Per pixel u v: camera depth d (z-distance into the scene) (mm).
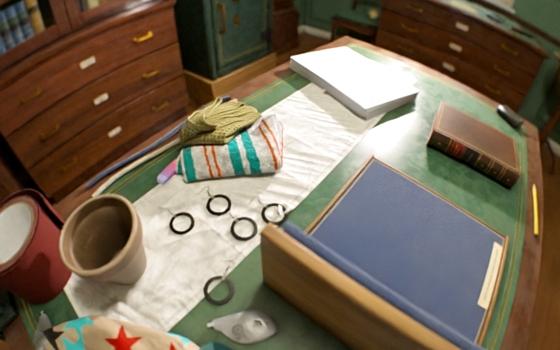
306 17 2932
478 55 1367
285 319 320
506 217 424
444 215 419
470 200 452
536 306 944
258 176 475
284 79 707
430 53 1595
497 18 1343
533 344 815
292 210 432
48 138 1075
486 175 498
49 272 286
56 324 277
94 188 447
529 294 318
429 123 607
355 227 404
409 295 331
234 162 455
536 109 1789
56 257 302
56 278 299
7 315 255
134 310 311
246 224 411
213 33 1503
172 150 516
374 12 2151
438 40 1500
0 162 904
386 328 198
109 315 301
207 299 330
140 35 1224
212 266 364
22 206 299
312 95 655
